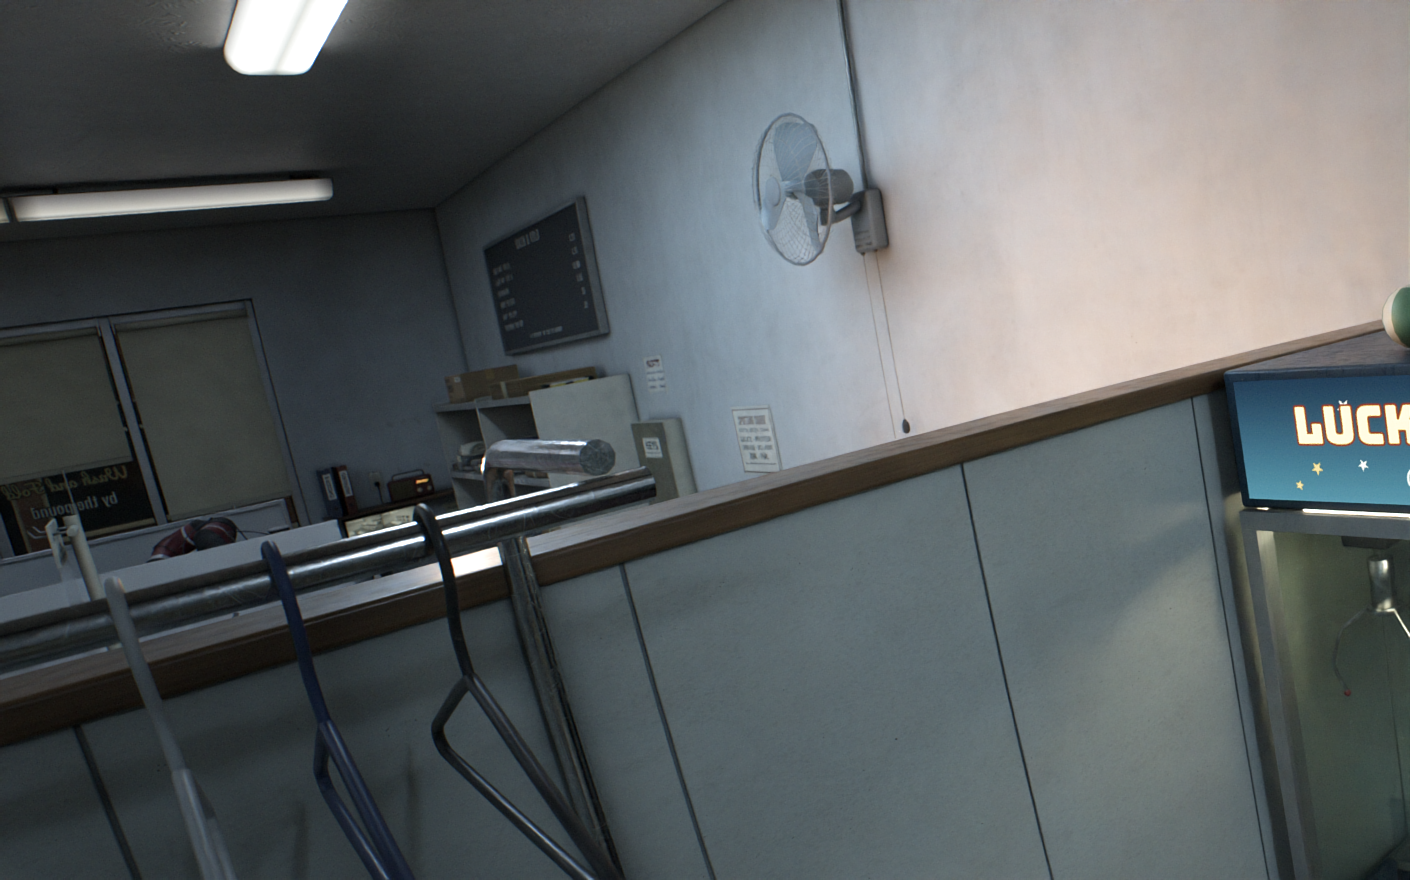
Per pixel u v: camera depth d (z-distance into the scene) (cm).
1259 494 156.3
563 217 462.9
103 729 62.6
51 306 464.0
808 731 108.5
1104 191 254.8
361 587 81.3
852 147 312.8
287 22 248.1
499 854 83.6
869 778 114.3
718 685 100.6
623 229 429.7
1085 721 140.3
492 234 546.0
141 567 290.2
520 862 85.0
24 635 41.9
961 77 276.4
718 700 100.6
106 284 482.0
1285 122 220.5
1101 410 140.9
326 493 550.7
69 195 375.9
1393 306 148.3
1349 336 186.3
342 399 574.6
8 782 58.4
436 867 79.5
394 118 393.0
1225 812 162.8
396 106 376.7
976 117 276.2
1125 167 249.1
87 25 235.8
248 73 279.3
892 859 116.3
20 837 58.8
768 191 287.1
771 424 380.4
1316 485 149.9
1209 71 228.7
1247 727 166.9
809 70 318.6
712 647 100.2
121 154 353.4
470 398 519.8
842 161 317.5
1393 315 148.2
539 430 426.0
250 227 533.7
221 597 48.2
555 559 87.3
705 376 407.7
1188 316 248.1
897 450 119.7
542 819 86.7
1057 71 255.2
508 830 84.3
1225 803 162.8
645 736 94.5
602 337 469.7
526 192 498.0
